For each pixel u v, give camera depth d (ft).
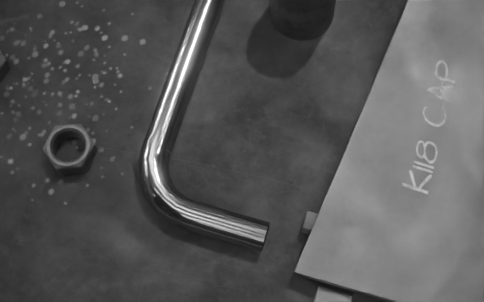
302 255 1.898
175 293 1.931
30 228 1.983
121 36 2.135
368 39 2.123
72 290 1.936
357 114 2.061
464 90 2.017
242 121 2.059
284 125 2.055
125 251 1.963
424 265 1.886
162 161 1.971
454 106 2.004
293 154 2.031
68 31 2.142
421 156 1.965
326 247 1.903
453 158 1.964
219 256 1.956
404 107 2.005
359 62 2.104
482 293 1.864
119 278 1.943
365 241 1.906
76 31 2.141
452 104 2.006
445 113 1.998
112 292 1.933
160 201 1.935
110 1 2.167
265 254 1.956
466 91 2.016
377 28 2.133
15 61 2.116
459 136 1.980
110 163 2.030
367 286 1.874
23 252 1.965
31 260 1.959
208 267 1.949
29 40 2.136
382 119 1.996
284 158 2.028
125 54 2.117
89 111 2.073
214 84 2.090
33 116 2.071
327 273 1.884
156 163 1.962
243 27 2.138
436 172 1.954
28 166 2.031
